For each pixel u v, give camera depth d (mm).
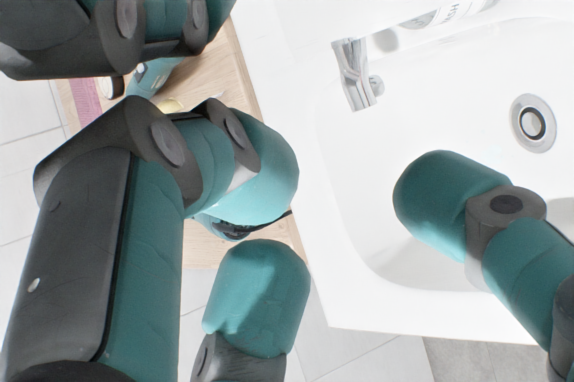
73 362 94
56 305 101
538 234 184
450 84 971
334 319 1086
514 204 196
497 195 201
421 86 1005
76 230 114
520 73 881
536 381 2042
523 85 884
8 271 1800
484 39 874
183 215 136
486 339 853
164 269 115
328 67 933
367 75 763
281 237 1234
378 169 1032
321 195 1023
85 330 97
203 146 159
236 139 180
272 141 196
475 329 863
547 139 878
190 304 2021
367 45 868
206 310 219
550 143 876
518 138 912
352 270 1018
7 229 1806
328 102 990
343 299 1054
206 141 162
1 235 1798
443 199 206
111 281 106
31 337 98
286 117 1033
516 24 800
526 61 867
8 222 1809
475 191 202
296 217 1085
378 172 1032
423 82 999
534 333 174
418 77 998
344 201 1013
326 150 1006
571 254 177
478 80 934
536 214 192
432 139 1021
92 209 117
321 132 1002
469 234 198
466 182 204
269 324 212
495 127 938
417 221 213
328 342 2216
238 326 210
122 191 123
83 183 124
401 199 216
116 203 120
